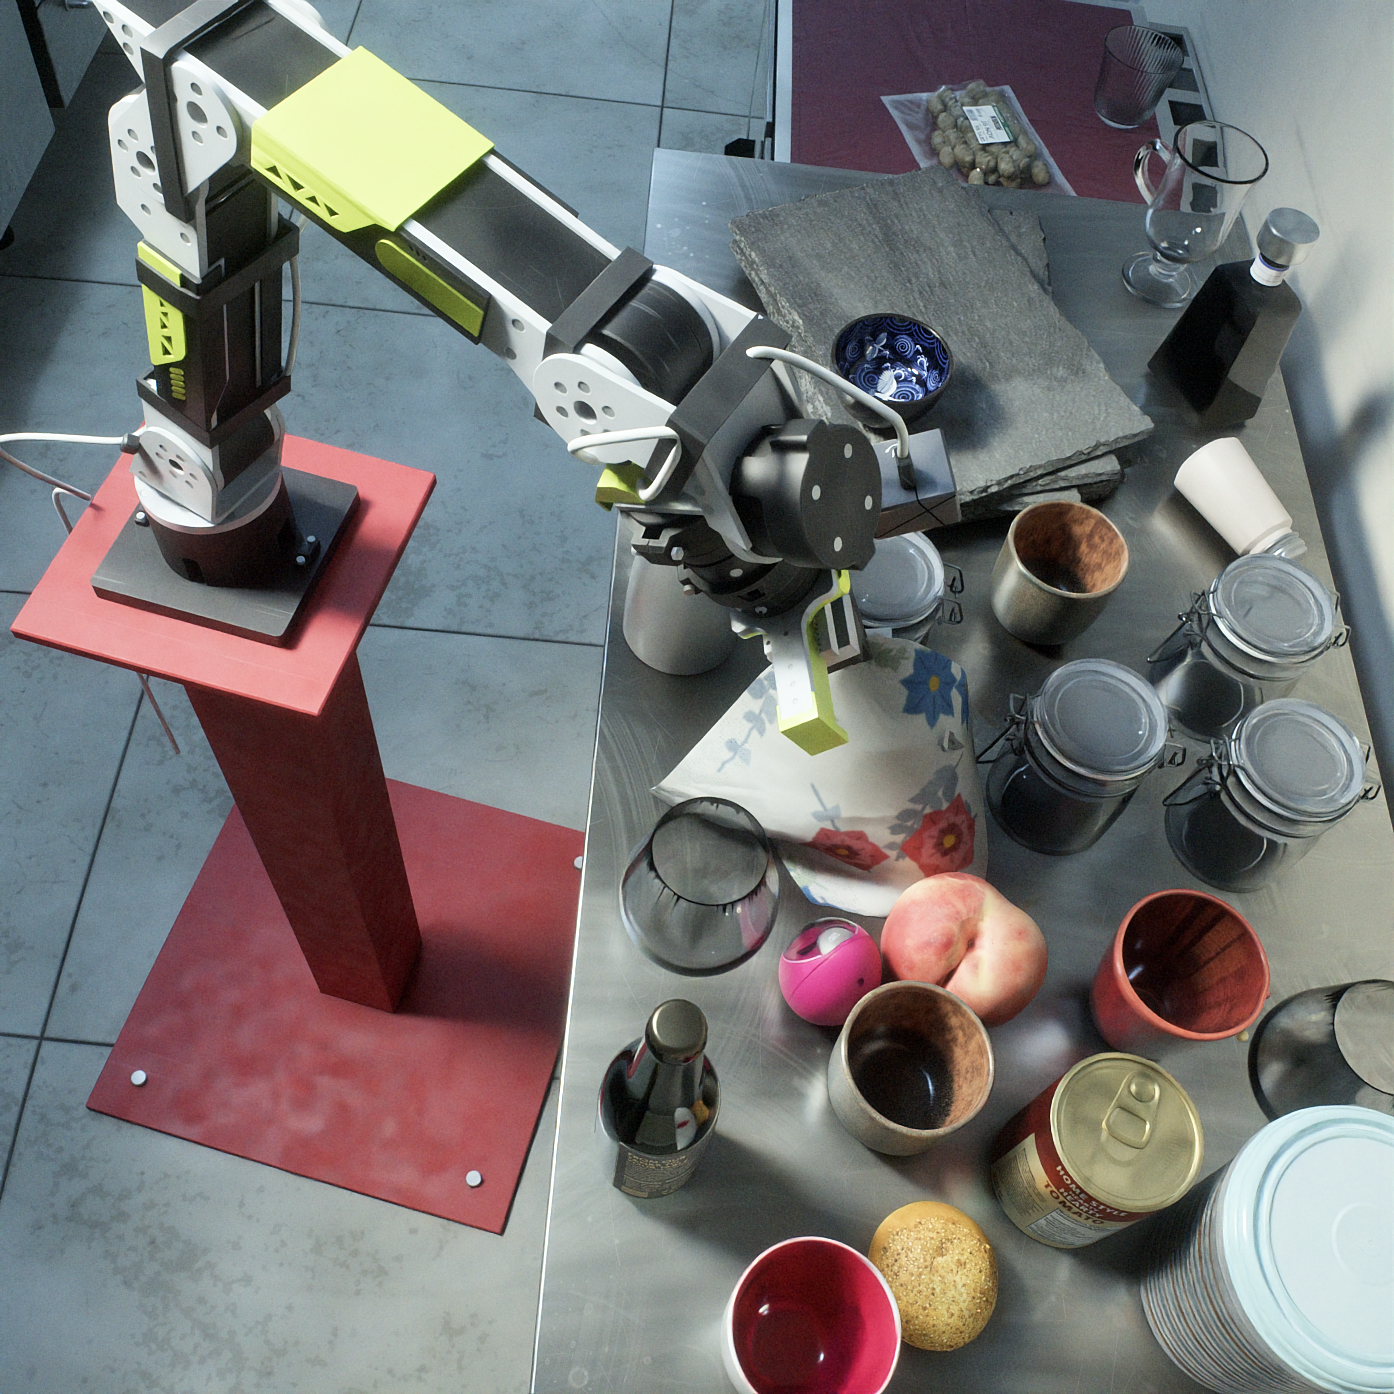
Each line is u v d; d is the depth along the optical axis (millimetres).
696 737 908
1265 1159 643
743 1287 643
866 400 586
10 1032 1666
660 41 2866
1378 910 892
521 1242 1603
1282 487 1084
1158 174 1457
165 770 1874
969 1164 779
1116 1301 746
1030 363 1053
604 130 2692
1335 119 1279
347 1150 1625
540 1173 1646
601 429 576
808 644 665
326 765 1170
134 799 1847
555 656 2037
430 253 557
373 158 565
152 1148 1614
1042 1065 814
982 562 1012
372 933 1491
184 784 1866
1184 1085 816
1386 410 1156
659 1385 702
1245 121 1490
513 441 2249
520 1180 1640
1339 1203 637
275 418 865
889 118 1459
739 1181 761
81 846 1804
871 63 1508
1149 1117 692
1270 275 1003
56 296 2315
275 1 585
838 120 1448
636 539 619
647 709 916
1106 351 1145
